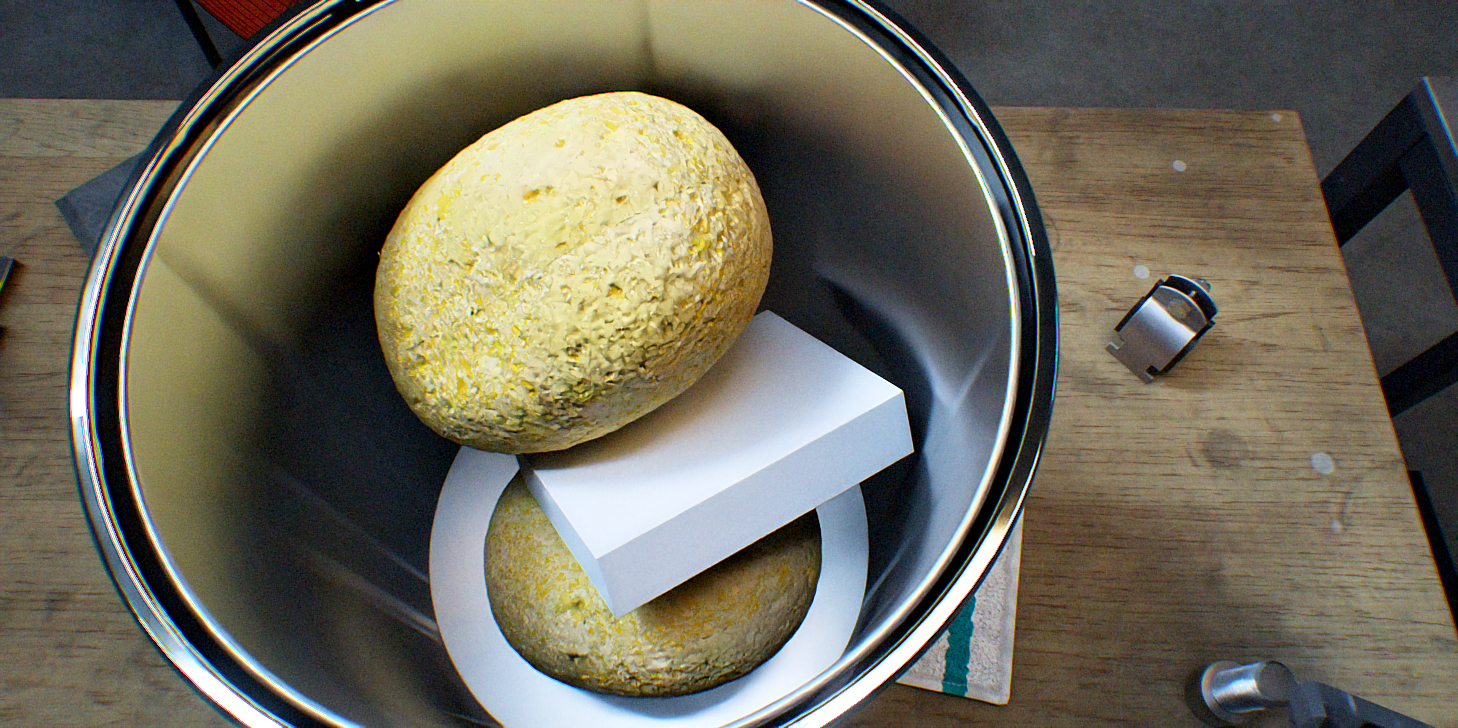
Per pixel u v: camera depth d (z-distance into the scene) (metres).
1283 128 0.659
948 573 0.301
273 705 0.243
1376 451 0.561
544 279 0.305
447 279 0.323
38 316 0.592
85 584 0.524
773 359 0.413
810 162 0.377
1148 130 0.658
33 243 0.614
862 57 0.309
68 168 0.638
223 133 0.288
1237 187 0.638
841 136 0.350
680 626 0.392
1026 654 0.512
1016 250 0.285
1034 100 1.668
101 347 0.254
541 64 0.360
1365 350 0.589
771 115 0.368
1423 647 0.515
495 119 0.378
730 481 0.346
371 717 0.248
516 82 0.365
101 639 0.512
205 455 0.287
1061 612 0.521
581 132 0.310
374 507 0.440
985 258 0.286
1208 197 0.635
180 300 0.284
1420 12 1.760
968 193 0.290
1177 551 0.536
